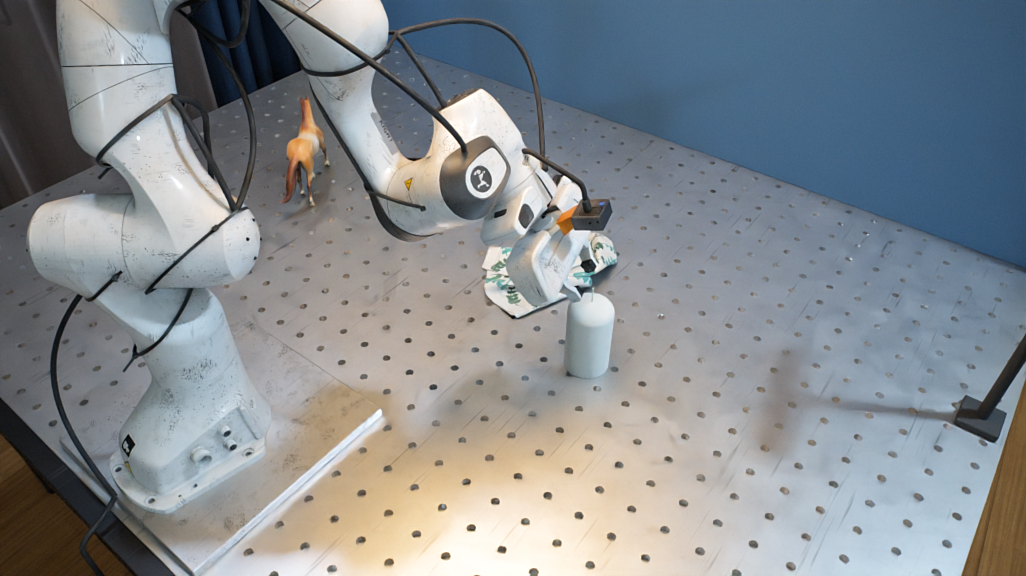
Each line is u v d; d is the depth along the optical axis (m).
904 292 1.300
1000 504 1.795
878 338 1.215
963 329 1.230
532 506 0.984
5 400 1.121
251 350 1.179
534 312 1.265
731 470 1.025
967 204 1.353
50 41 2.034
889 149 1.390
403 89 0.738
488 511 0.979
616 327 1.237
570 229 0.996
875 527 0.956
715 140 1.614
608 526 0.961
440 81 1.919
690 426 1.082
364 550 0.937
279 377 1.136
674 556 0.929
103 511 0.952
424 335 1.225
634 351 1.199
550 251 1.000
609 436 1.070
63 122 2.087
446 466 1.032
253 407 1.020
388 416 1.098
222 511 0.961
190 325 0.893
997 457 1.036
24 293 1.306
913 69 1.288
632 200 1.513
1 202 2.077
